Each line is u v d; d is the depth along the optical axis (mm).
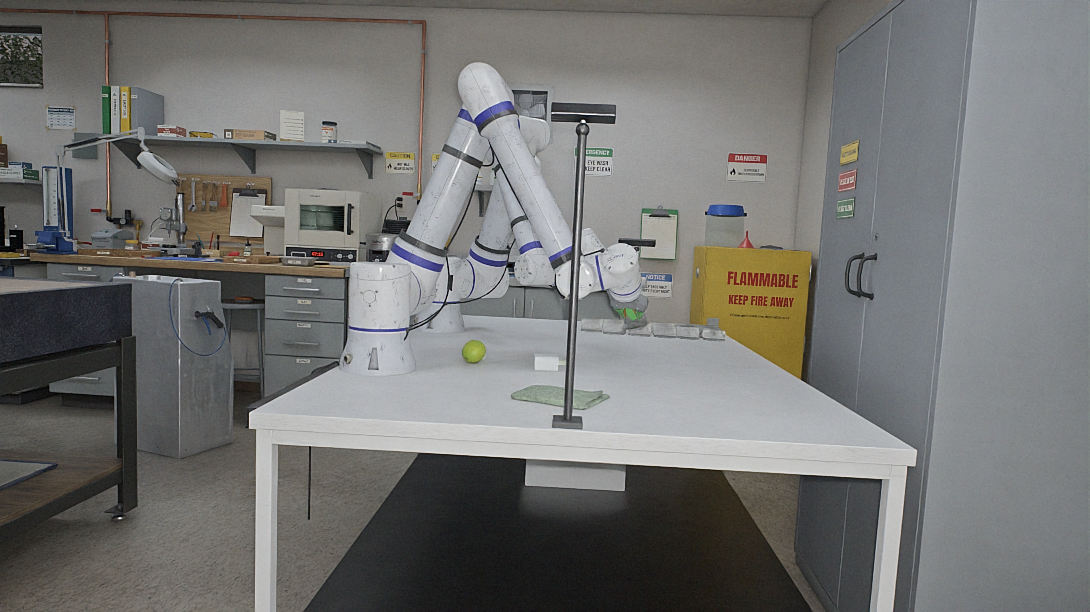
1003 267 1482
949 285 1493
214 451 3379
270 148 4397
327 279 3786
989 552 1539
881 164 1886
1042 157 1456
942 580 1552
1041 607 1542
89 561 2232
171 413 3244
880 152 1897
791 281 3836
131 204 4581
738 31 4217
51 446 3335
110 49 4496
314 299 3801
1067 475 1512
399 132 4416
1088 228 1463
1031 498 1522
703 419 1478
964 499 1532
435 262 1969
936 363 1524
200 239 4537
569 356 1358
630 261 1881
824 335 2275
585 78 4305
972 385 1509
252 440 3583
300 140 4298
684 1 4007
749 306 3864
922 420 1574
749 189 4298
